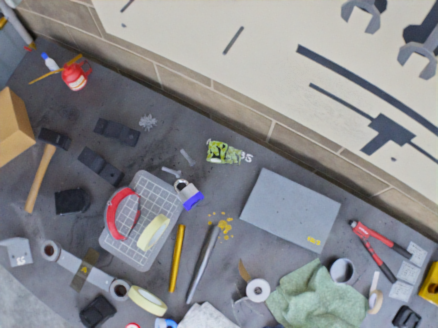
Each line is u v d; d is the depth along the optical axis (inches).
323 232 40.05
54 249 39.93
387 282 39.18
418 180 29.71
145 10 28.78
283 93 30.30
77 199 41.30
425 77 15.78
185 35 29.69
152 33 32.29
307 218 40.53
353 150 32.54
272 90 30.88
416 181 30.14
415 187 31.32
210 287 40.05
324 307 38.02
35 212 42.71
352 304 38.53
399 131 24.92
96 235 41.86
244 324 38.81
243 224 41.77
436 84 17.69
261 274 40.25
